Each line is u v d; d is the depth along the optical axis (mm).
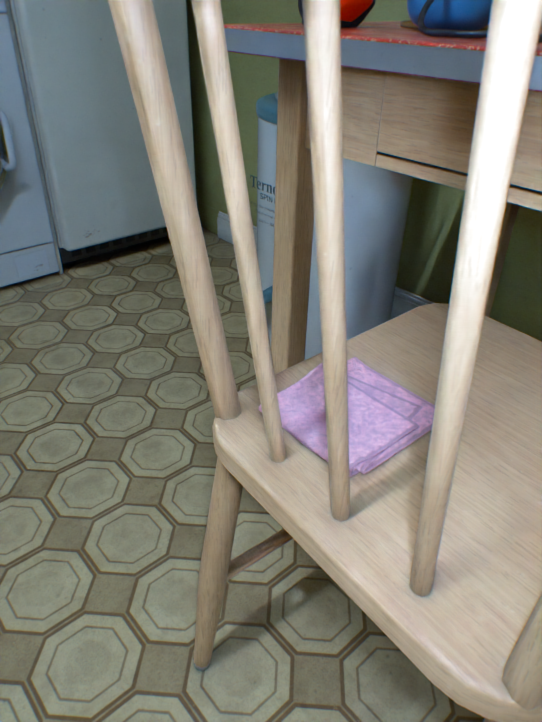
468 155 518
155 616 828
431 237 1420
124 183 1758
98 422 1197
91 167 1666
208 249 2014
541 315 1273
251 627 816
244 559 681
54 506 1000
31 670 759
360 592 366
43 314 1589
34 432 1166
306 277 784
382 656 784
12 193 1598
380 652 789
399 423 488
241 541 944
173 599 852
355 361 571
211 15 262
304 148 676
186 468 1086
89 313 1599
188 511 996
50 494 1024
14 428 1175
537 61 394
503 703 307
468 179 186
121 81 1616
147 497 1022
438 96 520
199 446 1139
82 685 744
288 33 555
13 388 1292
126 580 877
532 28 153
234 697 735
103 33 1528
